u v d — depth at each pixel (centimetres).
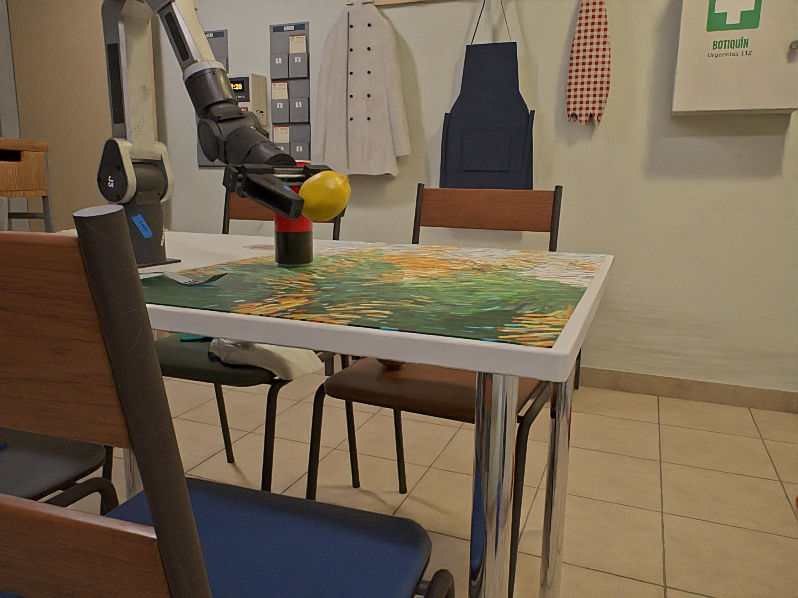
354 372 127.3
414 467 188.6
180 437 208.2
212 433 211.8
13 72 331.8
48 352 25.8
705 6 211.6
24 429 28.4
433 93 268.7
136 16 86.4
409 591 61.6
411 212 281.9
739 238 233.8
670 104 234.8
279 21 290.6
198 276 81.4
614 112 242.7
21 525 31.5
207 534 69.4
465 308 63.2
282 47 291.9
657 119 237.4
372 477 182.0
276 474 183.1
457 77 263.6
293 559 65.0
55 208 334.5
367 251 111.3
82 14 307.5
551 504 114.9
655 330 250.8
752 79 210.1
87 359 25.3
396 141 269.3
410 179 279.4
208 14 304.5
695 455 199.1
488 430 56.8
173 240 128.3
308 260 91.3
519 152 252.7
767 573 139.4
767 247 230.8
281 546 67.3
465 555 144.7
